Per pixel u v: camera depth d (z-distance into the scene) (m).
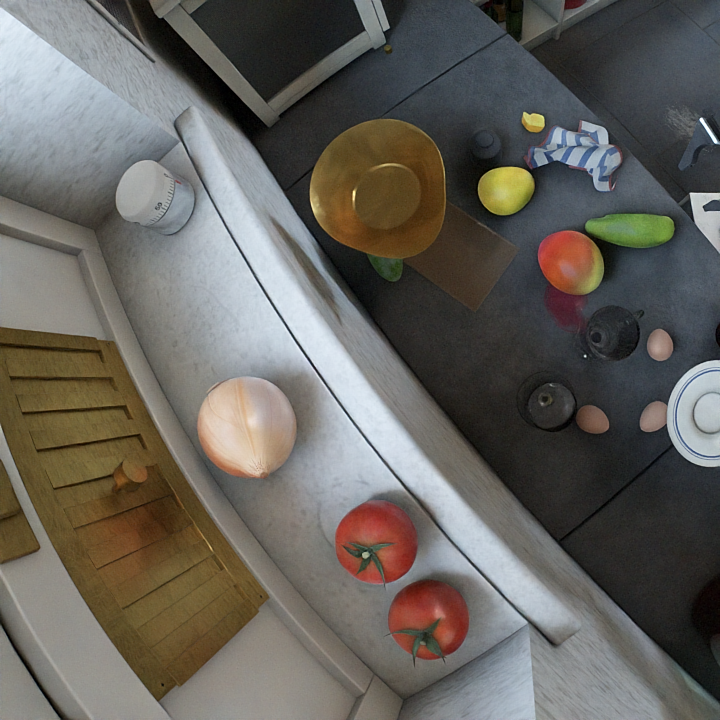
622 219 0.661
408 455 0.335
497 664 0.280
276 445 0.278
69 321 0.273
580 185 0.743
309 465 0.331
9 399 0.173
